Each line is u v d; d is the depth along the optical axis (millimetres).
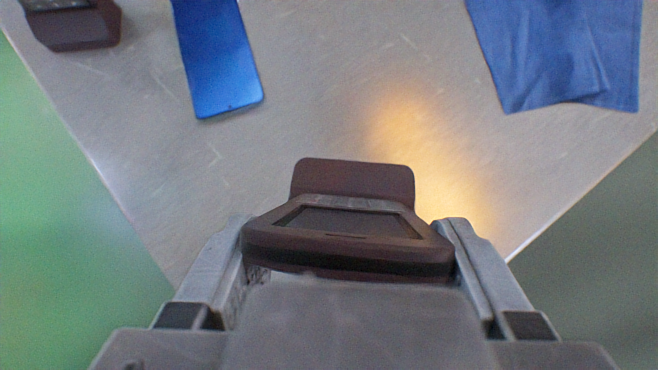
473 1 362
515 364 59
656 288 1049
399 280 88
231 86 342
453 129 337
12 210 1170
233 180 335
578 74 333
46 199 1174
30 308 1104
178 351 62
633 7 354
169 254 323
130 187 337
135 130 348
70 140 1213
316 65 355
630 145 327
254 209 328
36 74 365
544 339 69
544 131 333
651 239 1077
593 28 351
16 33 376
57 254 1135
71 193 1175
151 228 328
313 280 50
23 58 370
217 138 343
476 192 324
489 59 348
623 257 1070
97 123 351
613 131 331
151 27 371
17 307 1106
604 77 332
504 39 352
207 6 363
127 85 358
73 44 358
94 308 1097
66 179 1185
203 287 84
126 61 364
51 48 361
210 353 61
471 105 341
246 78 343
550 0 354
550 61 343
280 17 368
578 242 1084
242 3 373
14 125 1232
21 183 1188
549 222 317
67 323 1091
